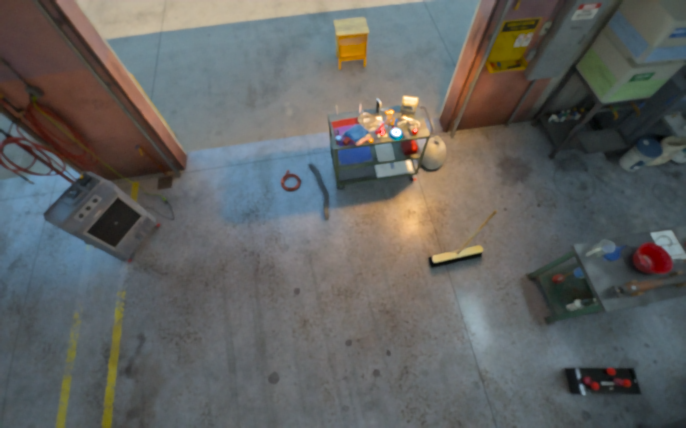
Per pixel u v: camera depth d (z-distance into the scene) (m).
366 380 3.224
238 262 3.776
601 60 3.402
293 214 4.045
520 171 4.302
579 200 4.102
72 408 3.118
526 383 3.194
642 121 3.874
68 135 3.499
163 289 3.640
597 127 4.473
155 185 4.251
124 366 3.288
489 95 4.076
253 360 3.311
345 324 3.464
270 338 3.405
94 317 3.506
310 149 4.483
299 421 3.070
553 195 4.137
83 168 4.002
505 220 3.987
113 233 3.382
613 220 3.975
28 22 2.431
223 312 3.526
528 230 3.925
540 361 3.282
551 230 3.922
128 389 3.194
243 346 3.371
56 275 3.718
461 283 3.647
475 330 3.423
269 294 3.610
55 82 2.924
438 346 3.358
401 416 3.082
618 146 3.881
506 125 4.614
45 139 3.255
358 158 3.783
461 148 4.474
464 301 3.559
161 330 3.444
